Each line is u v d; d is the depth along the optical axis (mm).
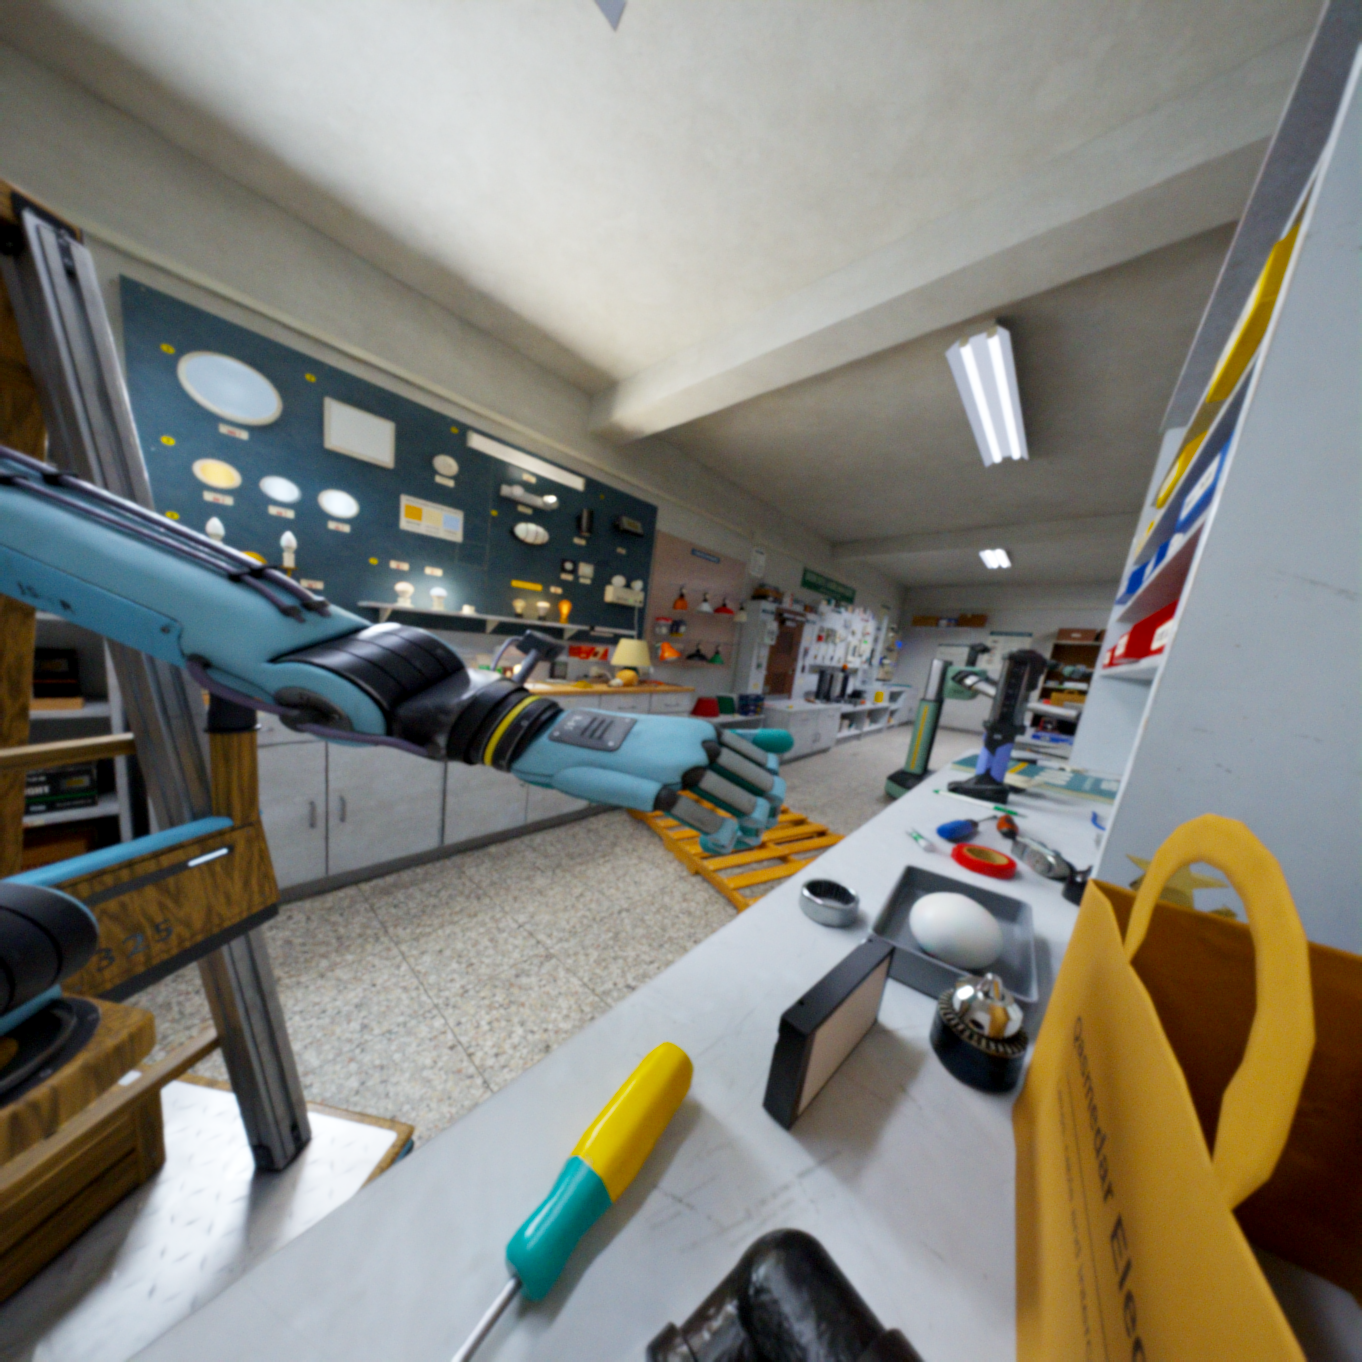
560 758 223
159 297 1246
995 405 2087
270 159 1261
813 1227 170
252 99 1118
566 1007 1089
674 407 2074
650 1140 183
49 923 314
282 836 1318
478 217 1385
